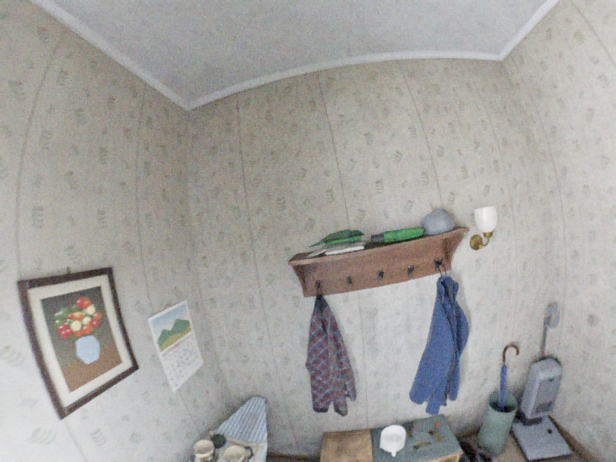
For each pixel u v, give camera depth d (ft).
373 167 3.360
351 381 2.814
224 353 3.555
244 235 3.675
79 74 1.573
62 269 1.315
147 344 2.136
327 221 3.428
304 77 3.739
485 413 2.020
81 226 1.670
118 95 2.313
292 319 3.381
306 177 3.557
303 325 3.335
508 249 2.700
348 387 2.771
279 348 3.368
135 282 2.311
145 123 2.932
